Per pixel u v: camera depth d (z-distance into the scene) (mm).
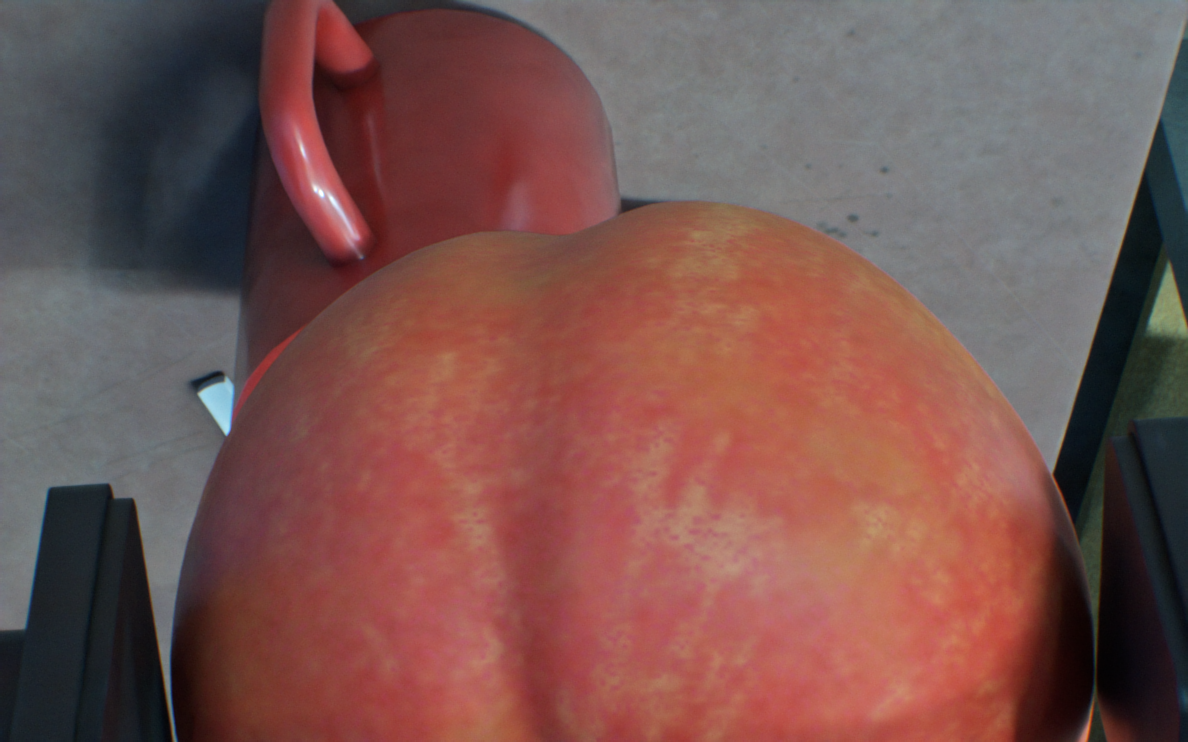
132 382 748
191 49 685
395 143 645
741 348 283
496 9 682
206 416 756
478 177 638
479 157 643
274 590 287
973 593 282
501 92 660
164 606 797
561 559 277
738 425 279
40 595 279
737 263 293
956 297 741
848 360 286
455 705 280
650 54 691
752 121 704
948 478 284
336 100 662
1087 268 736
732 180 715
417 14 675
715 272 291
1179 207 1714
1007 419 298
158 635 804
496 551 280
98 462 764
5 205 711
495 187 637
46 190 709
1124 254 1916
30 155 702
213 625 292
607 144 684
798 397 281
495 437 284
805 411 281
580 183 656
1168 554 277
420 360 291
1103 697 305
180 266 725
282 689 285
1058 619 292
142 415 755
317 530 286
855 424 282
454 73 661
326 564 284
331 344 299
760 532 275
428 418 286
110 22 679
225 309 734
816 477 278
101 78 689
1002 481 289
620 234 299
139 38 682
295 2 630
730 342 284
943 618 280
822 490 278
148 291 729
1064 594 294
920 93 701
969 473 286
